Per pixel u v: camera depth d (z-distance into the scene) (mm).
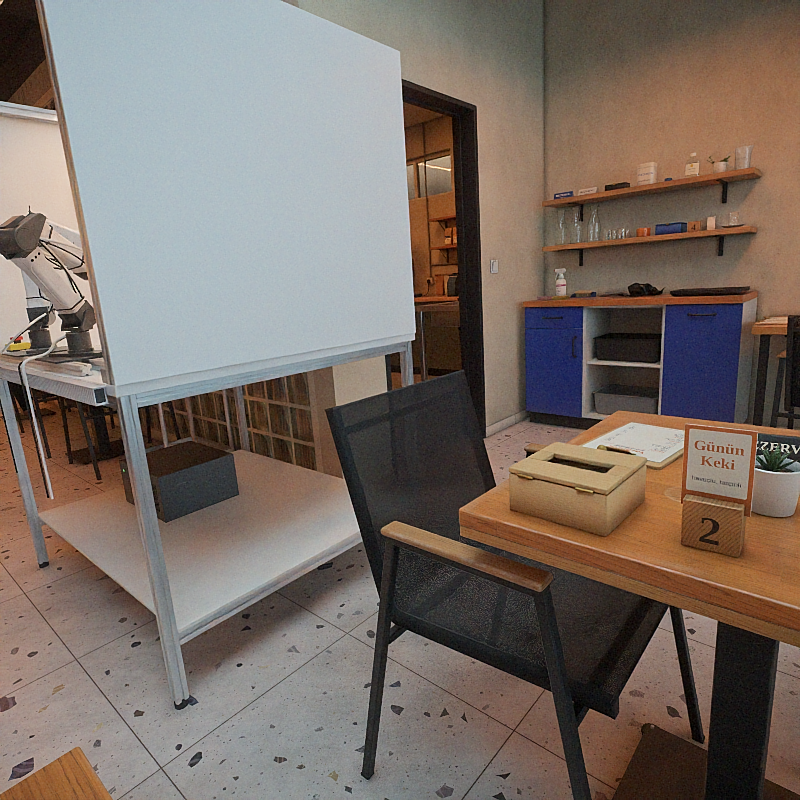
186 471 2065
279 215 1462
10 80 4620
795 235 2970
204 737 1306
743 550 624
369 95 1672
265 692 1439
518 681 1419
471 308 3421
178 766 1230
